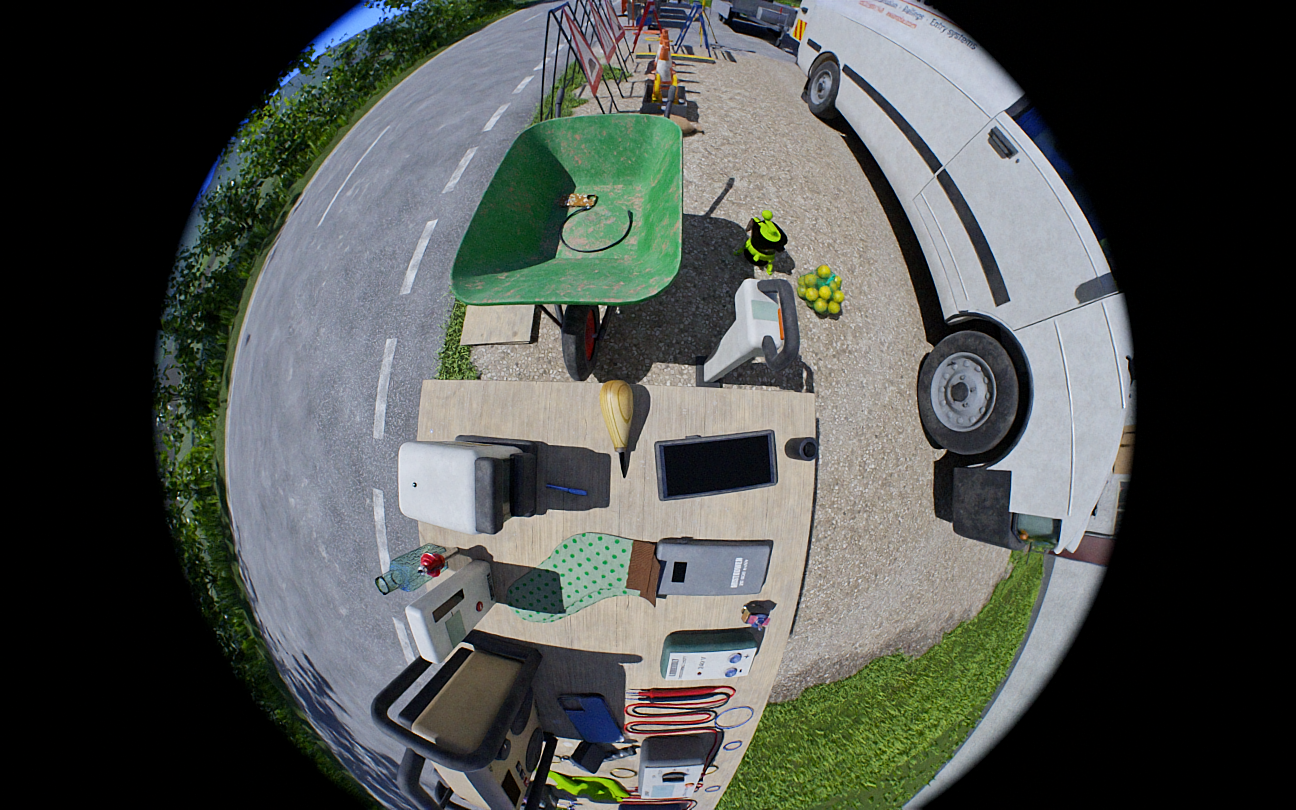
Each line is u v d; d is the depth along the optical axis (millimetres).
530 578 304
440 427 331
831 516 1081
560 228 867
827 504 1088
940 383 986
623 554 309
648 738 258
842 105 1090
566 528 317
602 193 901
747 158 1359
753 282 575
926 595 988
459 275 594
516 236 772
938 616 950
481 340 1138
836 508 1085
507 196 697
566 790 217
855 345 1189
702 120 1424
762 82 1613
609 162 836
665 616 302
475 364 1161
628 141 762
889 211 1352
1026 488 401
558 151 785
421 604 174
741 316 612
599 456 329
